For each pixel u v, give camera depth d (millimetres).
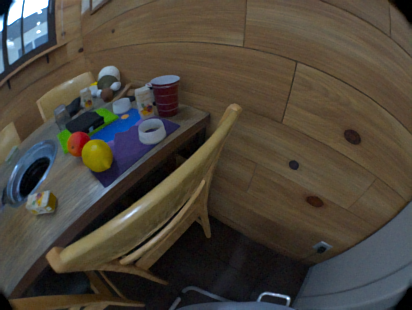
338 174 363
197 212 705
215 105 517
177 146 461
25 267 108
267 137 467
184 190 236
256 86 395
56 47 613
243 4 262
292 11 211
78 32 731
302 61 279
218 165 685
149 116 501
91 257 137
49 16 397
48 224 217
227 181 711
